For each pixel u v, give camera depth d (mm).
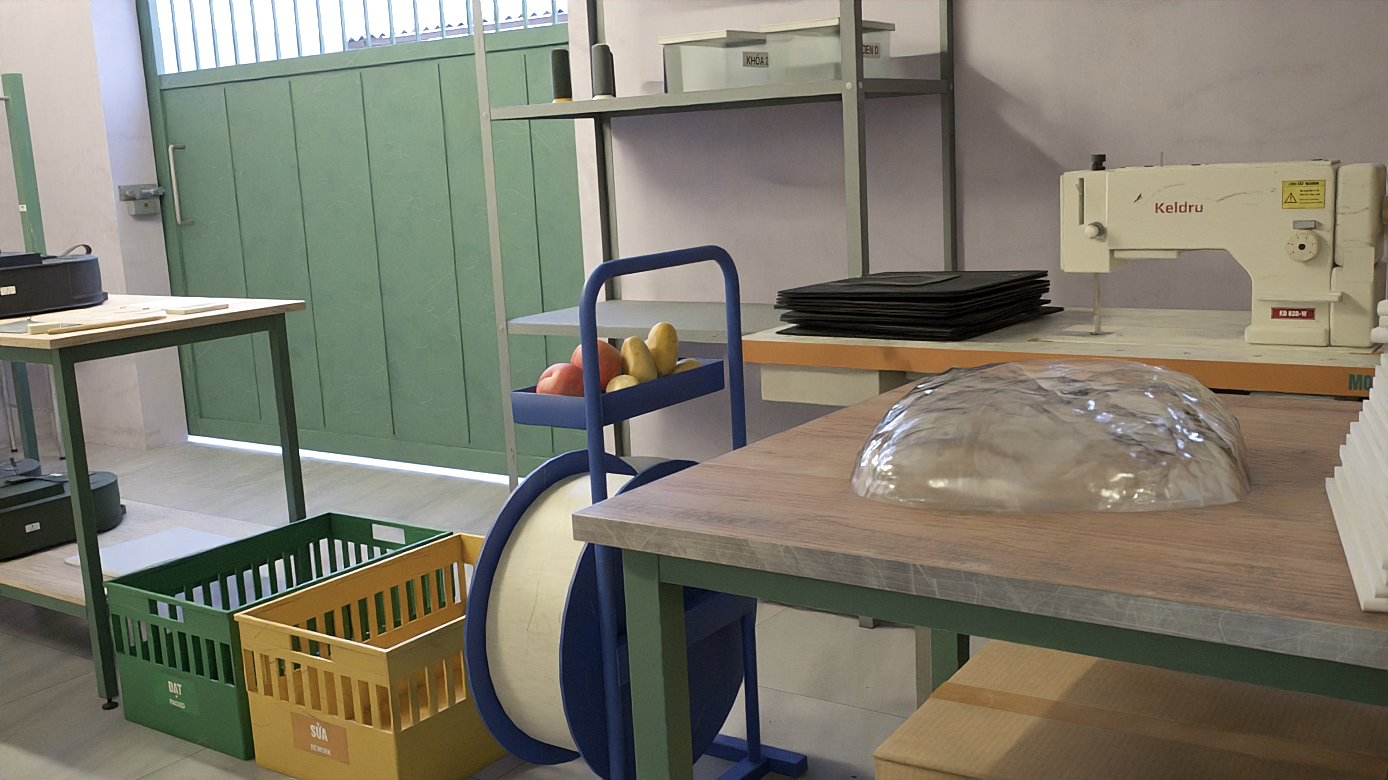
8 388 5755
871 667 2851
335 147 4892
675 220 3802
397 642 2813
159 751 2623
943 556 1044
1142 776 1263
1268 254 2034
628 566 1243
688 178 3751
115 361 5549
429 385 4828
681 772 1277
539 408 2036
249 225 5254
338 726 2371
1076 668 1523
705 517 1190
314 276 5085
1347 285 1975
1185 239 2100
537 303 4454
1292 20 2808
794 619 3164
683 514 1204
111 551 3138
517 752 2203
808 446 1447
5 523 3124
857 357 2286
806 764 2393
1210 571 976
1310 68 2804
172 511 3523
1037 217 3197
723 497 1255
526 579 2087
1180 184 2090
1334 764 1264
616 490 2160
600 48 3427
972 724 1393
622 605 2092
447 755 2394
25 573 3032
